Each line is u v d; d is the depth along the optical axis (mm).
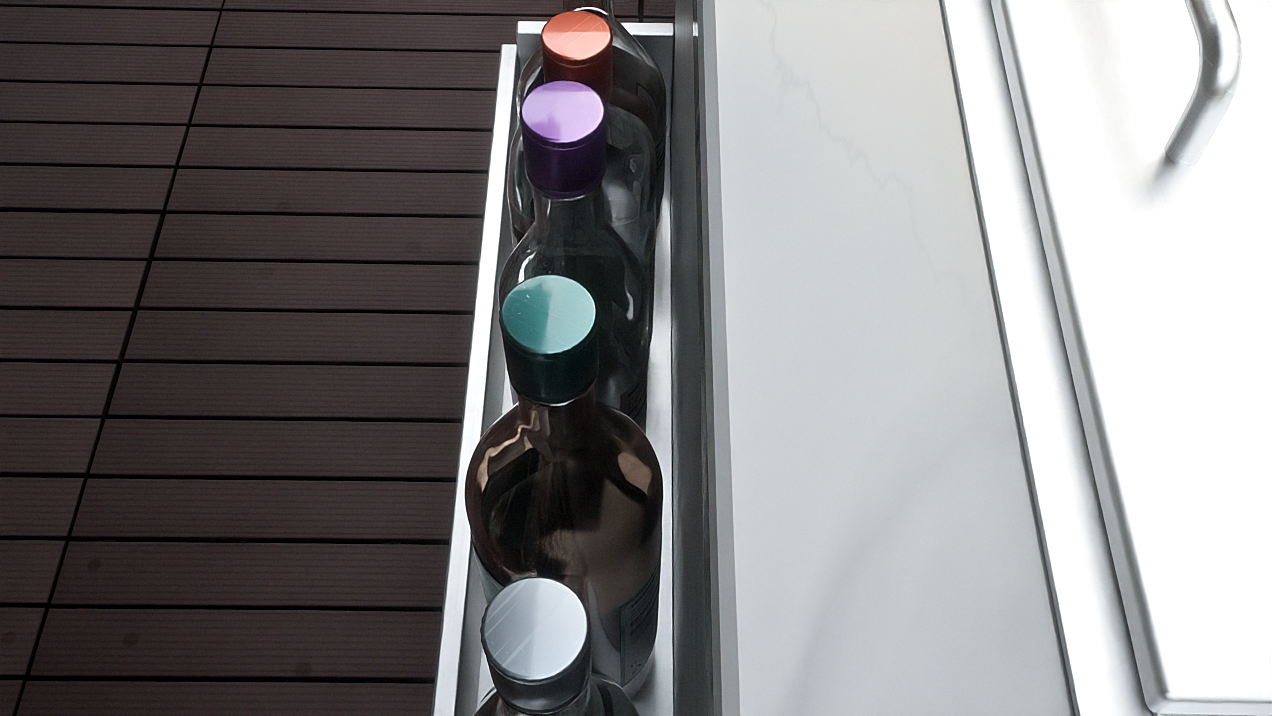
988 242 379
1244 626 297
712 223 388
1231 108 392
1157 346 341
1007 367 357
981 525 329
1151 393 333
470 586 625
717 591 321
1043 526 326
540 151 480
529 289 424
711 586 325
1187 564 305
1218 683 289
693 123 515
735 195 393
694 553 458
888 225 386
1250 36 410
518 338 413
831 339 362
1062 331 361
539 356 411
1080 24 413
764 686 304
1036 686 305
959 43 428
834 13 440
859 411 349
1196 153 374
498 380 738
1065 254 359
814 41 432
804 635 312
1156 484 317
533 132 475
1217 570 305
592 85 584
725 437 344
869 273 376
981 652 310
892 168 400
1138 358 339
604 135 488
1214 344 342
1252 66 402
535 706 391
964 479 337
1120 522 313
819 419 347
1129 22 414
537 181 497
